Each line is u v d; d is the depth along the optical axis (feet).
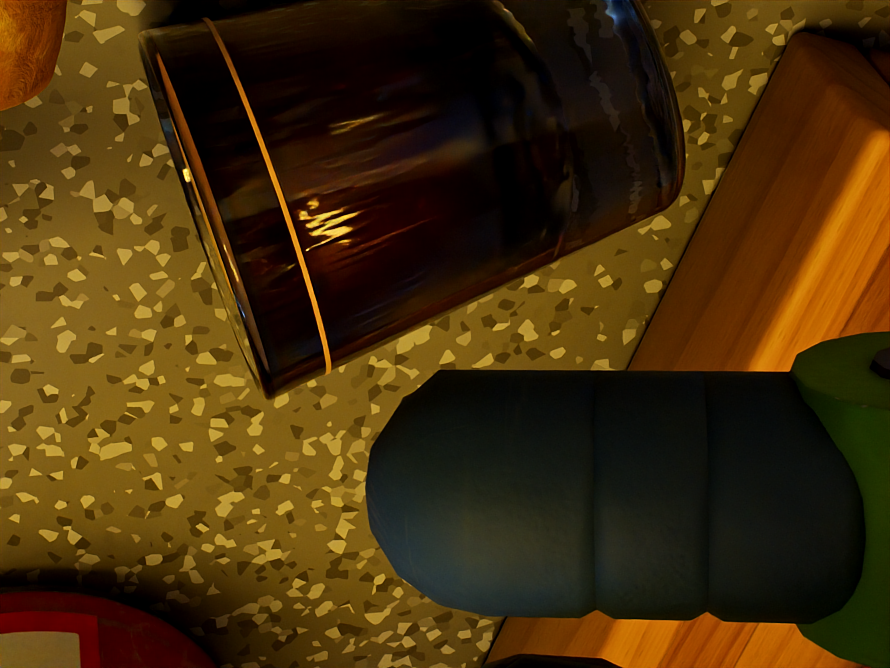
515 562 0.339
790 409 0.338
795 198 0.890
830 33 0.933
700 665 1.103
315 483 1.022
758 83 0.941
